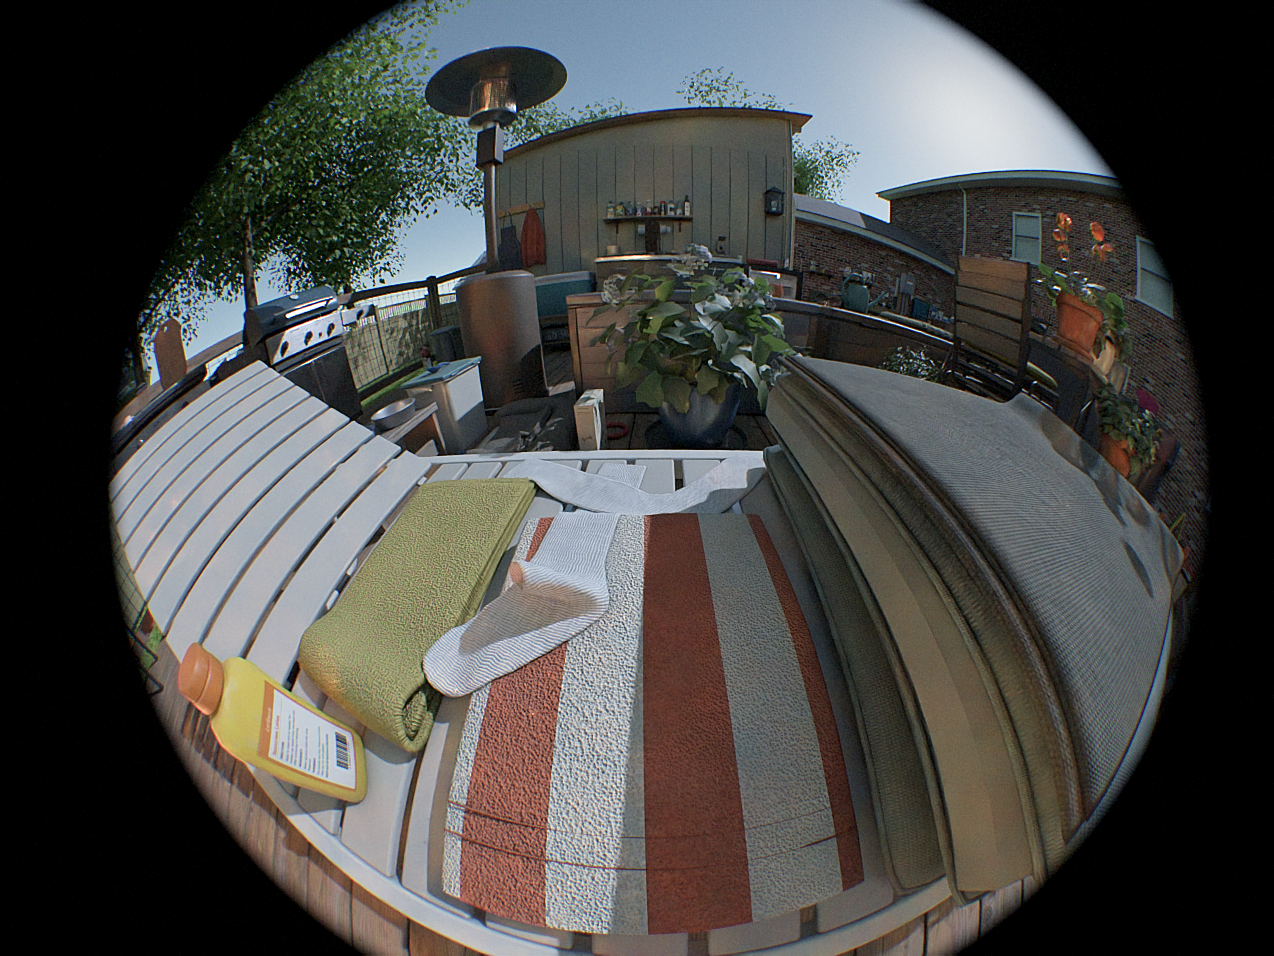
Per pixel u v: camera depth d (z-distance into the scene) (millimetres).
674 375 843
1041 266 226
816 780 117
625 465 457
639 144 1922
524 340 1424
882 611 156
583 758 137
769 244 2596
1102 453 203
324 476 316
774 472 389
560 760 134
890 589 146
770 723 154
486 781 116
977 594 90
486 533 308
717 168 2091
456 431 1165
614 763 136
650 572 260
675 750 144
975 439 176
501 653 190
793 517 321
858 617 202
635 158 2034
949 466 132
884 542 158
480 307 1206
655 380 708
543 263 2701
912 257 4895
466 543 294
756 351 761
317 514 273
